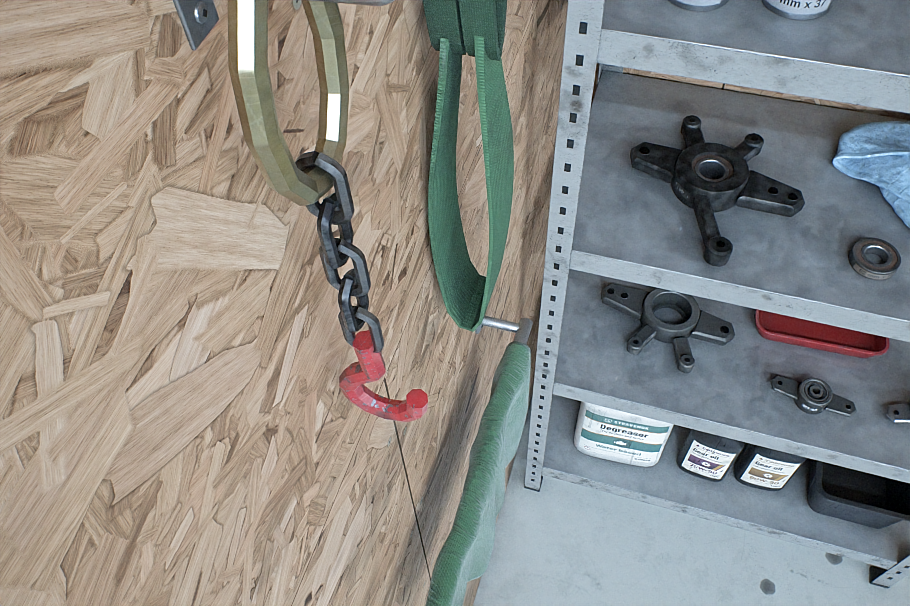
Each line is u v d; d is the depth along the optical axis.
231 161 0.302
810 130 1.206
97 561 0.275
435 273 0.668
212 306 0.313
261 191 0.331
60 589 0.258
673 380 1.396
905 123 1.166
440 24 0.462
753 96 1.255
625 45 0.802
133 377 0.271
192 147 0.274
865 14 0.792
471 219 0.762
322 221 0.318
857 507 1.515
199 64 0.267
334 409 0.489
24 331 0.216
